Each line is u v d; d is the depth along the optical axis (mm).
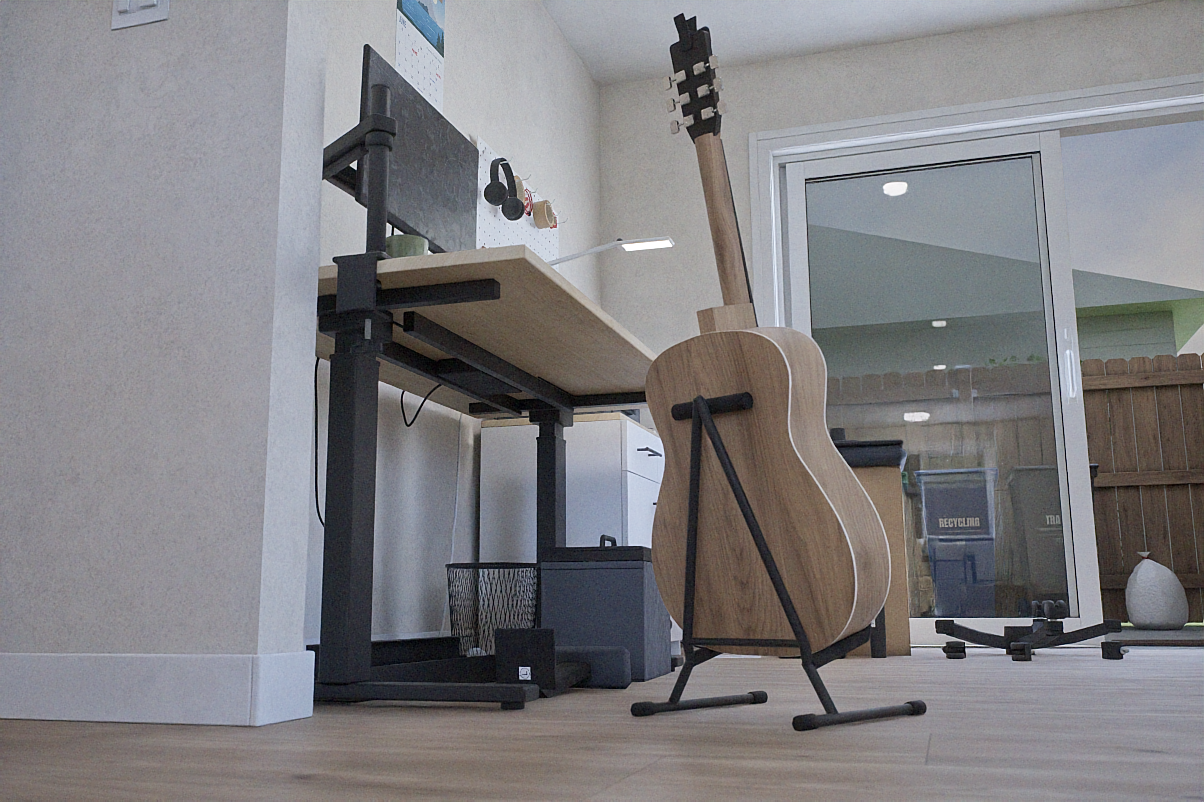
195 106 1814
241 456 1672
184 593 1661
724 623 1720
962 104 4416
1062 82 4313
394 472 2864
